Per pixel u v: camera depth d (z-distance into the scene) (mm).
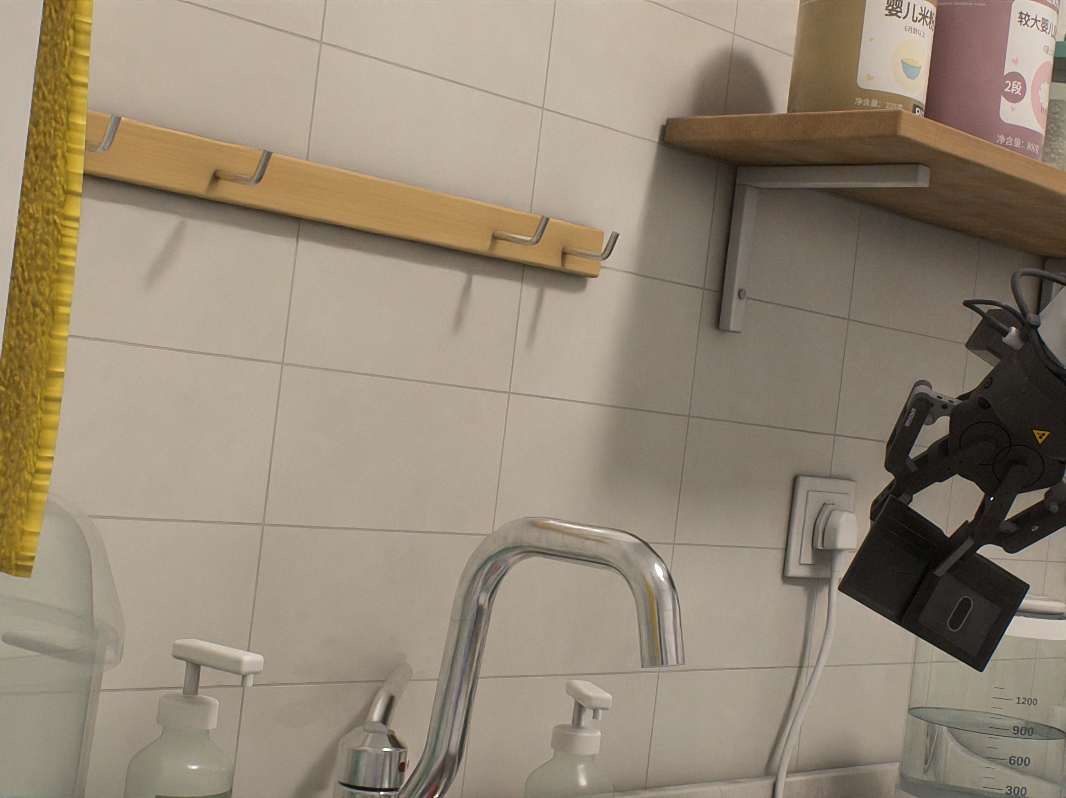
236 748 1106
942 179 1358
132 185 1021
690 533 1410
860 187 1448
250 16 1070
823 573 1533
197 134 1050
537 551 992
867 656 1605
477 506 1239
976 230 1627
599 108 1296
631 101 1320
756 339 1451
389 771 1066
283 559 1121
